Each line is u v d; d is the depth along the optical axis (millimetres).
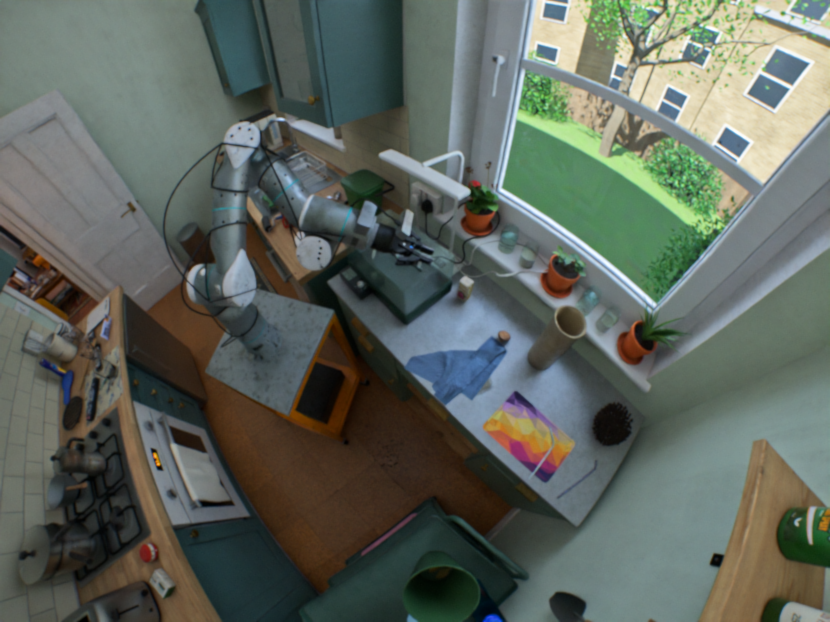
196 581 458
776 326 318
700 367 548
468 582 499
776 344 328
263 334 877
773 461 170
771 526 129
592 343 856
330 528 1271
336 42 522
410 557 662
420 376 930
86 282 1345
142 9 667
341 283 1125
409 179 1145
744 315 383
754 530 133
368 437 1593
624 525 512
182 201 1870
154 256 1811
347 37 527
